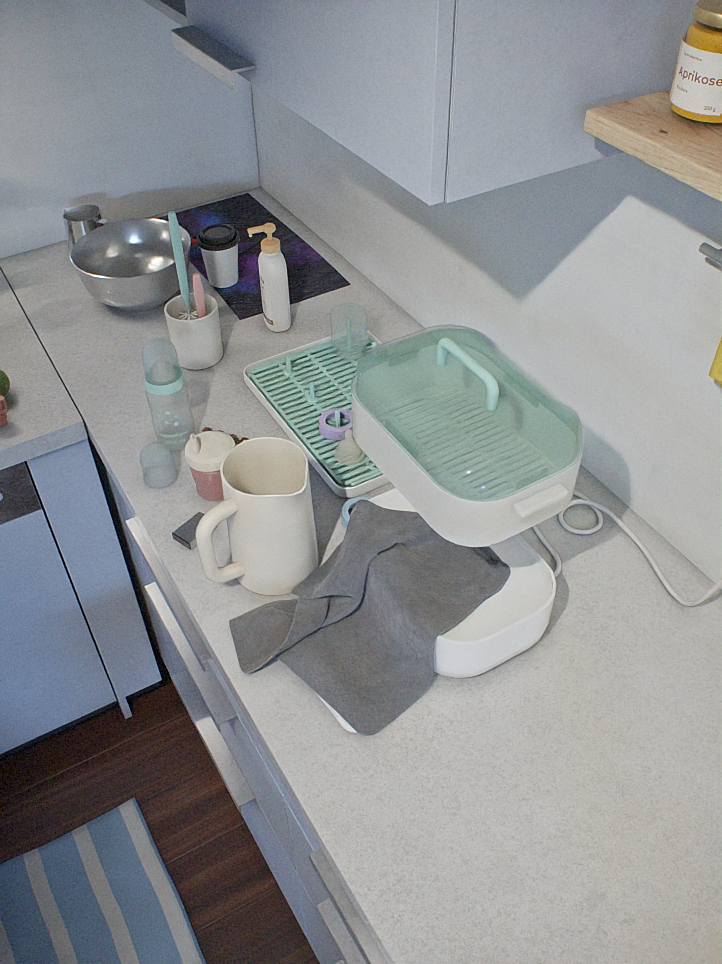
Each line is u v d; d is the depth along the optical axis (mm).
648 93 865
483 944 847
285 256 1813
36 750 2001
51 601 1675
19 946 1682
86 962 1661
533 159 841
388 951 844
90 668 1854
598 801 952
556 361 1301
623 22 793
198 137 1900
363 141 874
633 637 1110
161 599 1424
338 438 1361
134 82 1755
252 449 1128
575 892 881
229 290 1721
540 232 1221
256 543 1100
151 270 1750
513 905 874
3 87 1632
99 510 1598
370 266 1715
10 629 1663
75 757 1988
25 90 1656
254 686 1068
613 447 1257
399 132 809
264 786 1301
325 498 1300
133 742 2015
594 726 1019
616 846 915
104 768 1968
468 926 860
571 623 1128
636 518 1260
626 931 852
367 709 1028
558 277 1224
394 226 1574
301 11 883
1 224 1792
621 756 991
